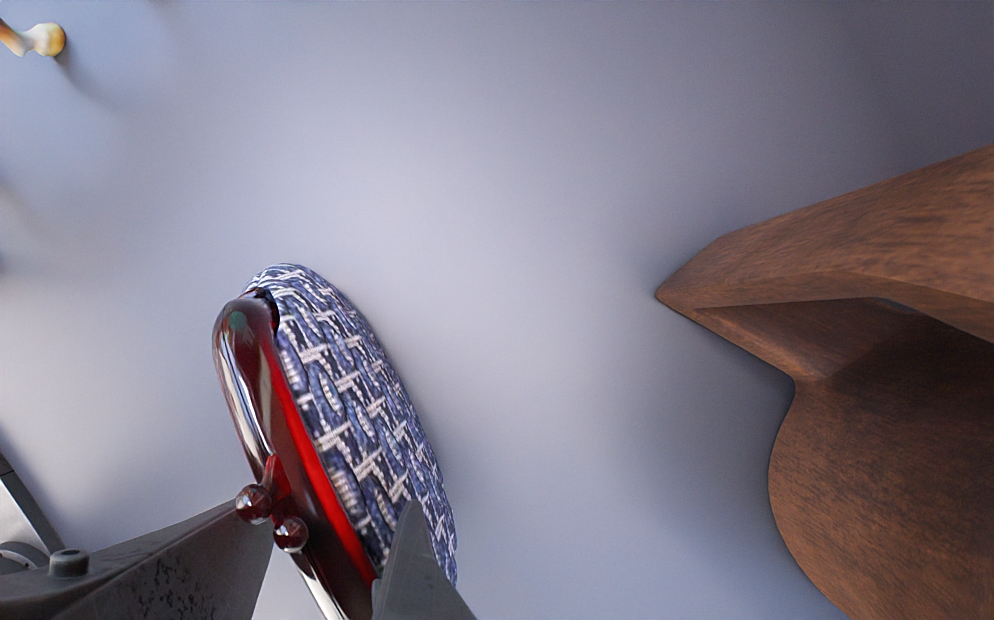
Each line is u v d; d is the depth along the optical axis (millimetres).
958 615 96
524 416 180
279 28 197
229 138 209
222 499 230
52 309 254
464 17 175
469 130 177
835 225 99
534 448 180
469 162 178
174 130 218
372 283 194
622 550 175
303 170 199
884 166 146
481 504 189
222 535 111
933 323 132
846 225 96
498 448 184
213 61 208
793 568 161
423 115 182
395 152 186
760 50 152
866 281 85
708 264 138
